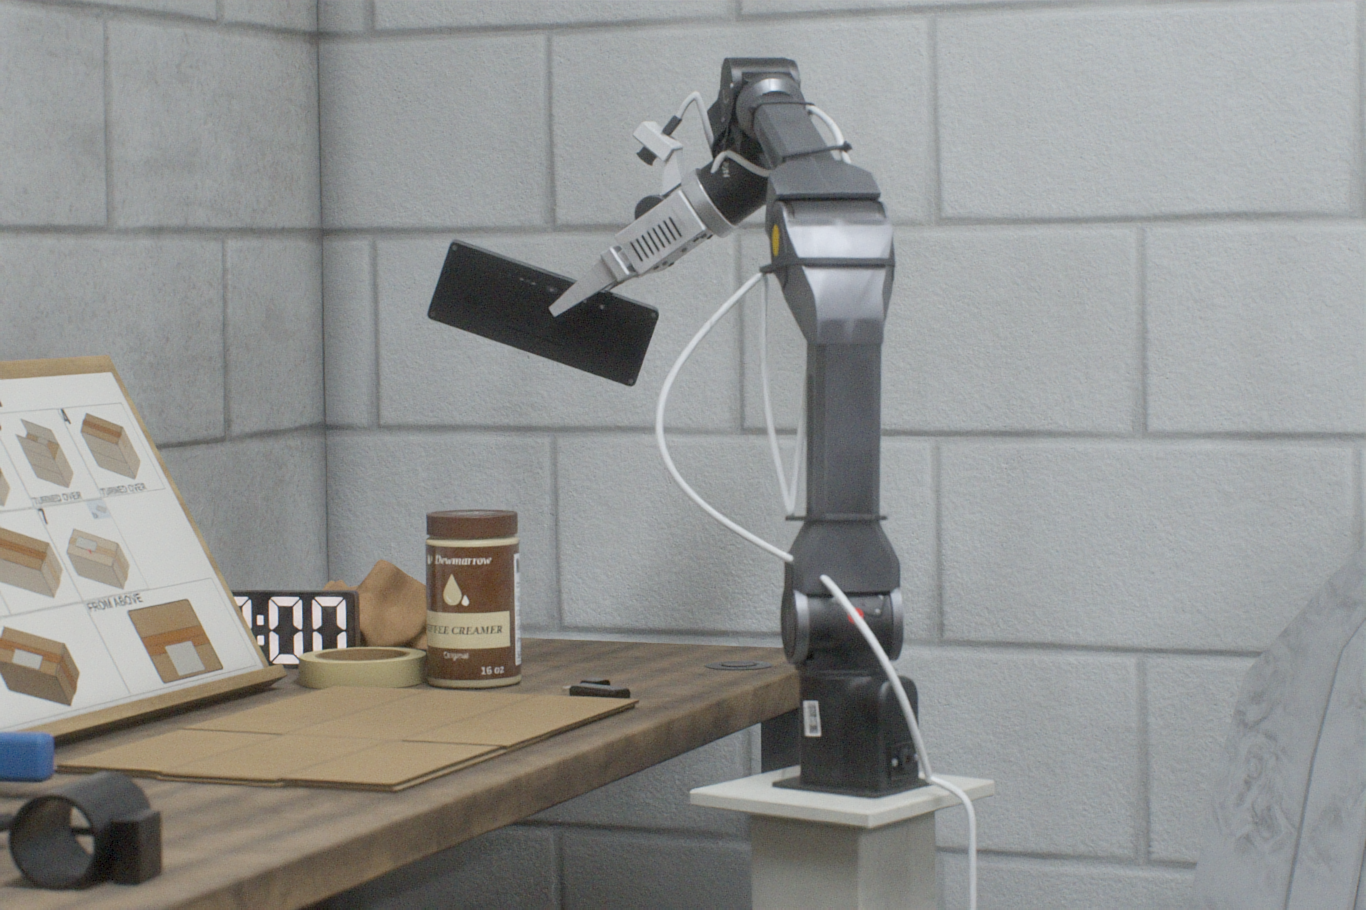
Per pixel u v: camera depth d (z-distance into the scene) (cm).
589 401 312.0
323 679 268.8
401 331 319.4
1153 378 290.2
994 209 294.9
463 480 317.8
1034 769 296.9
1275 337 285.7
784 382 303.9
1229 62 285.7
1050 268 293.2
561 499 313.7
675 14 305.9
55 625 246.0
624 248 258.2
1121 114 289.8
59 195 276.3
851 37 299.3
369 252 320.4
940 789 228.5
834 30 299.9
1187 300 288.5
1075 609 294.4
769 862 229.3
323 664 268.7
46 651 243.1
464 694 259.7
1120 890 294.4
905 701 223.0
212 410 301.2
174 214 294.4
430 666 269.8
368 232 320.4
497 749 231.5
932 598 299.8
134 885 184.8
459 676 267.6
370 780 217.0
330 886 197.7
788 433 304.4
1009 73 293.5
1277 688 274.9
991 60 294.1
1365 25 281.1
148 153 290.1
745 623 307.0
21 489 251.8
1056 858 296.9
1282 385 285.7
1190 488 289.5
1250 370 286.7
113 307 284.7
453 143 315.8
